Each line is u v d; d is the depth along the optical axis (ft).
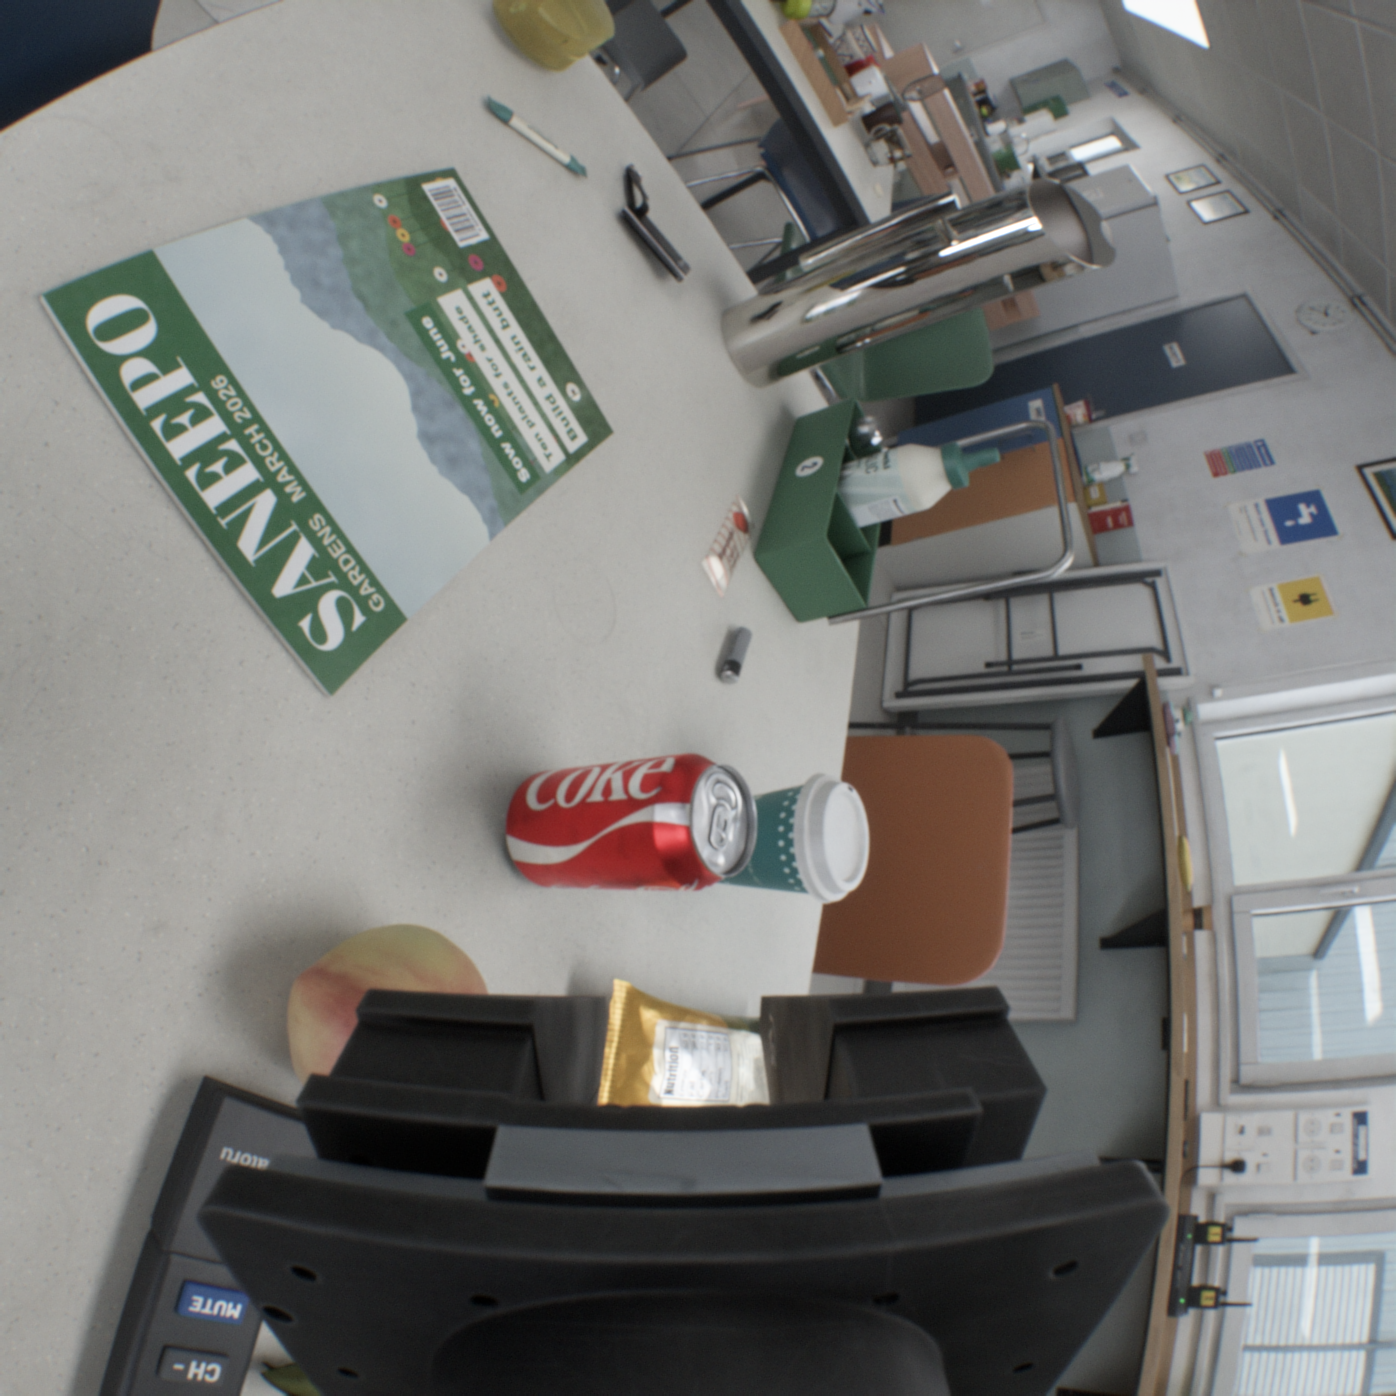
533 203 1.470
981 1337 0.203
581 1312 0.179
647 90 6.972
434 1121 0.228
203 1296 0.573
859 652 8.936
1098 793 7.501
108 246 0.718
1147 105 15.928
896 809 3.457
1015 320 10.330
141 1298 0.533
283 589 0.913
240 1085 0.760
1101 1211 0.182
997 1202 0.192
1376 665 6.110
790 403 2.445
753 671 1.945
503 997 0.304
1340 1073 4.746
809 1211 0.196
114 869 0.693
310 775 0.930
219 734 0.830
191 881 0.769
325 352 0.995
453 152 1.276
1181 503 8.780
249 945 0.815
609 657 1.484
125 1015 0.666
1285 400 8.477
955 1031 0.290
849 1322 0.182
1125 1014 6.072
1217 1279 4.432
